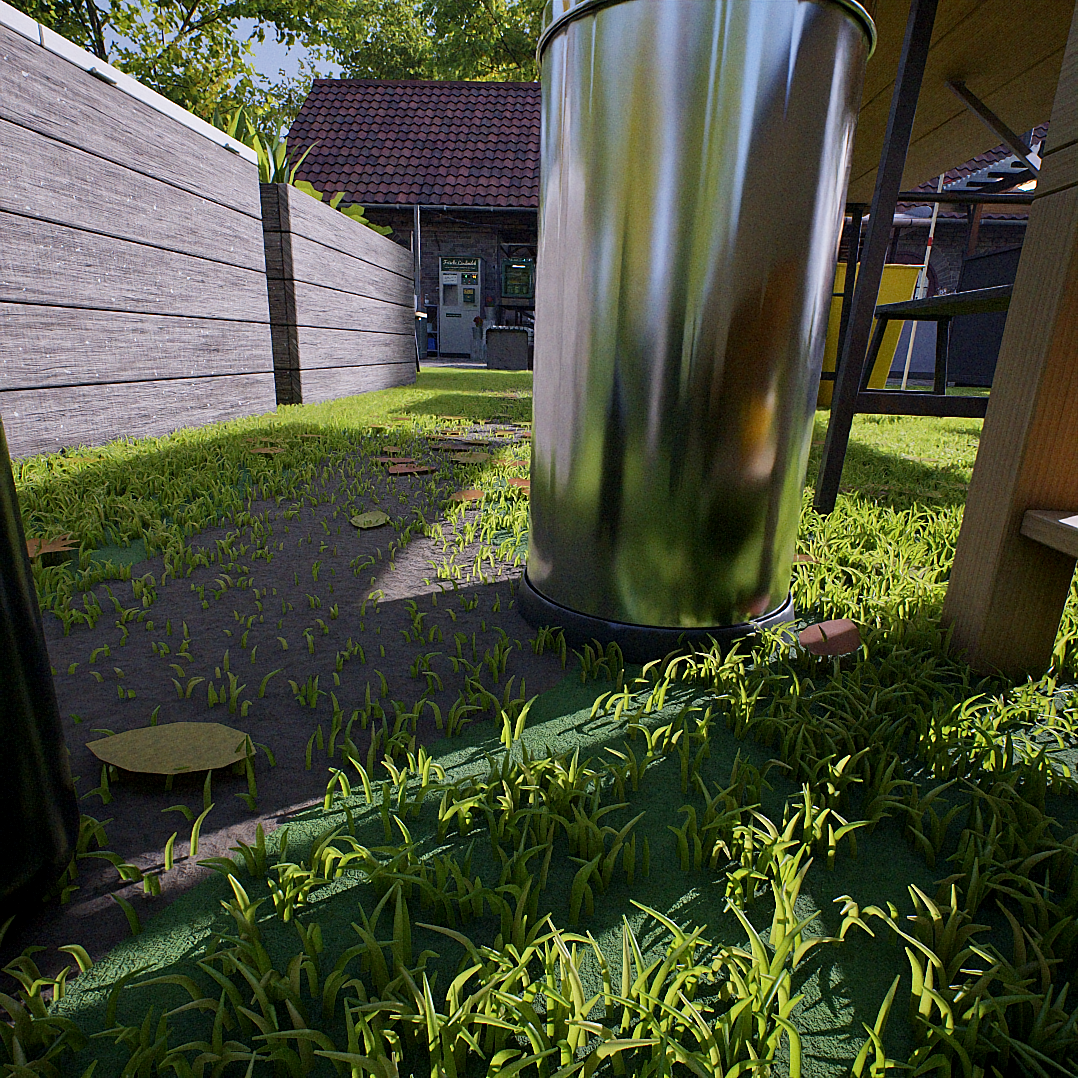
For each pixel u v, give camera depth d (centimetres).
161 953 27.5
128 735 39.9
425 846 33.9
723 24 42.5
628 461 51.4
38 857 26.7
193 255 166.3
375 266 303.9
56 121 121.5
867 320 92.9
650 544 52.6
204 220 169.0
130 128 140.7
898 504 106.3
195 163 164.0
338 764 40.2
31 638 25.8
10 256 113.3
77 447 130.5
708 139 44.3
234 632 57.3
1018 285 50.7
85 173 129.0
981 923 30.5
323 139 1423.8
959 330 709.5
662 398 49.4
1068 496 49.9
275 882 31.3
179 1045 24.0
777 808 37.7
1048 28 101.7
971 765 42.4
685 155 44.8
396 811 36.4
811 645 53.9
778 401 50.8
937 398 95.7
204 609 61.9
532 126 1434.4
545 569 59.4
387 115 1467.5
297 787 38.0
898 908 31.2
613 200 47.3
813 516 91.5
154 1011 25.2
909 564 75.4
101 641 54.8
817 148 46.2
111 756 37.9
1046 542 47.7
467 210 1280.8
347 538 85.8
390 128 1437.2
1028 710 48.0
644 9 43.4
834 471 98.2
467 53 2549.6
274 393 211.6
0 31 109.3
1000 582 52.0
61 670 49.9
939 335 258.2
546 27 50.1
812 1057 24.4
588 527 54.4
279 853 33.1
